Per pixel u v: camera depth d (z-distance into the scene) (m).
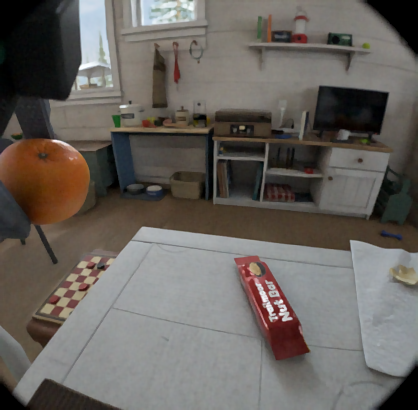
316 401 0.148
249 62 1.814
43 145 0.146
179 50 1.867
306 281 0.255
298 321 0.189
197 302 0.233
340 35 1.471
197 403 0.151
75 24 0.078
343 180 1.692
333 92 1.579
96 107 2.291
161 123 2.084
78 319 0.213
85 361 0.177
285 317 0.192
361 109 1.601
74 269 0.797
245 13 1.647
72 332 0.200
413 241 1.515
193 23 1.719
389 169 1.805
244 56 1.801
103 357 0.181
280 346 0.180
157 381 0.165
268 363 0.177
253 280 0.232
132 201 2.148
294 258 0.290
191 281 0.259
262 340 0.196
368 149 1.537
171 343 0.194
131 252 0.305
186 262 0.287
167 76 2.008
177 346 0.192
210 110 2.068
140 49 1.943
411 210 1.729
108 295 0.241
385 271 0.257
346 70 1.668
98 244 1.562
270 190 1.996
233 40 1.761
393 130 1.773
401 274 0.250
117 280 0.260
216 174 1.958
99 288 0.249
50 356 0.177
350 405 0.140
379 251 0.294
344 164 1.630
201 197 2.208
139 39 1.887
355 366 0.167
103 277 0.264
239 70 1.860
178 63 1.937
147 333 0.202
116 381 0.164
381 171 1.583
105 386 0.160
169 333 0.203
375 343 0.181
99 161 2.119
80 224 1.795
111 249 1.514
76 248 1.521
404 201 1.622
